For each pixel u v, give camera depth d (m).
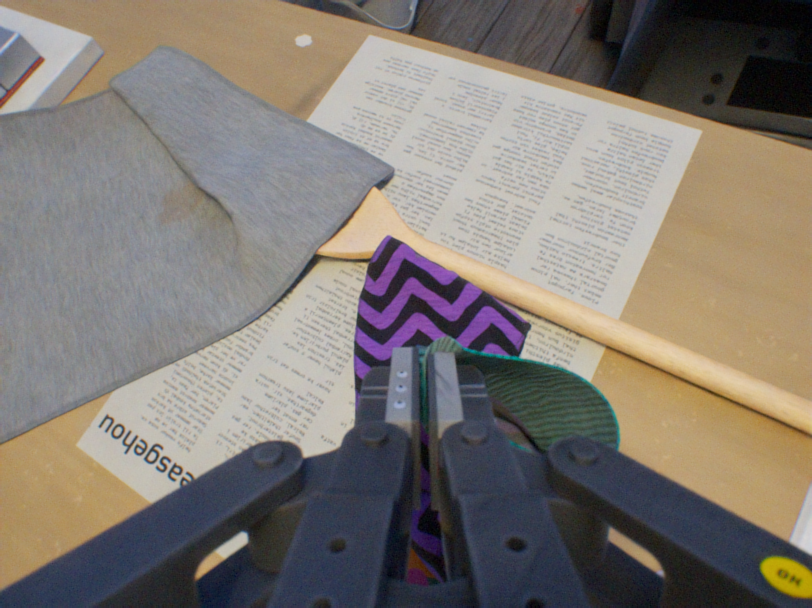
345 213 0.278
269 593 0.089
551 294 0.241
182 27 0.378
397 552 0.080
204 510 0.080
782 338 0.229
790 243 0.245
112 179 0.330
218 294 0.284
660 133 0.278
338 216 0.278
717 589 0.067
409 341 0.250
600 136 0.283
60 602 0.065
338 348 0.262
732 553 0.069
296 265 0.271
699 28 0.469
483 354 0.128
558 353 0.243
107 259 0.307
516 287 0.244
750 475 0.211
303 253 0.271
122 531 0.076
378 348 0.249
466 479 0.085
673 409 0.226
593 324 0.232
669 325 0.240
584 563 0.089
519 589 0.059
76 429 0.270
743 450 0.215
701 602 0.070
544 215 0.271
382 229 0.271
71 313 0.296
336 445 0.243
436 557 0.194
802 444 0.212
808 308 0.232
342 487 0.084
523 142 0.290
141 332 0.283
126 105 0.354
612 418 0.136
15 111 0.350
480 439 0.093
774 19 0.422
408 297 0.253
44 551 0.248
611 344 0.232
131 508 0.249
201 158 0.309
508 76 0.309
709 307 0.240
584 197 0.271
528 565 0.062
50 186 0.338
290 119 0.324
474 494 0.076
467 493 0.082
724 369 0.216
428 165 0.294
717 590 0.067
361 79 0.328
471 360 0.140
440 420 0.103
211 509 0.080
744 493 0.209
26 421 0.274
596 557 0.090
